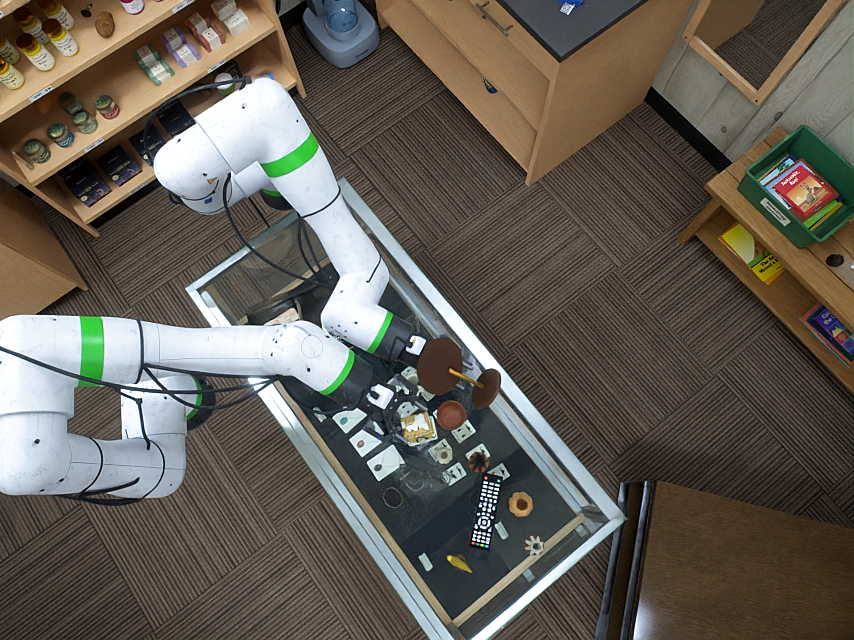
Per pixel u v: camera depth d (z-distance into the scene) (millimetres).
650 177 2740
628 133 2805
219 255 2721
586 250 2657
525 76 2416
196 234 2754
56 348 973
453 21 2502
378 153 2829
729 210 2218
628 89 2573
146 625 2315
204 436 2503
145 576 2363
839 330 2371
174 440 1338
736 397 2459
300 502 2416
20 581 2376
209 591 2339
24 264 2311
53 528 2426
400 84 2927
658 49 2423
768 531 1907
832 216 2173
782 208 2057
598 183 2743
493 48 2458
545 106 2195
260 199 2789
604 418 2458
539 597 2287
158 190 2823
